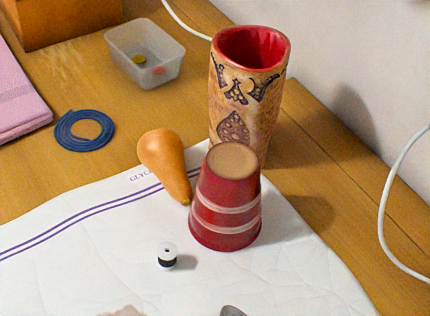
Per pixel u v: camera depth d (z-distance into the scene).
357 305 0.750
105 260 0.781
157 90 1.016
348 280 0.776
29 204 0.837
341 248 0.813
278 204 0.859
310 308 0.746
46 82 1.018
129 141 0.932
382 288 0.771
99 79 1.029
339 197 0.875
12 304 0.726
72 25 1.085
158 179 0.881
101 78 1.031
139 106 0.987
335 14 0.896
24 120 0.919
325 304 0.751
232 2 1.141
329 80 0.975
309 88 1.033
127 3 1.194
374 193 0.883
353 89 0.930
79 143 0.921
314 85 1.017
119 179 0.877
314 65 0.995
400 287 0.772
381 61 0.849
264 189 0.877
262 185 0.882
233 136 0.847
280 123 0.975
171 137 0.853
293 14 0.989
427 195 0.869
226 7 1.168
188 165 0.902
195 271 0.777
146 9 1.181
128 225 0.822
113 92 1.008
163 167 0.840
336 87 0.966
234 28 0.812
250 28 0.818
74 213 0.830
